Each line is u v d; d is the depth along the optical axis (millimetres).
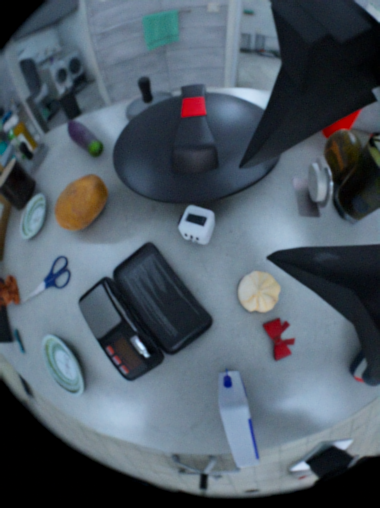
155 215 219
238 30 869
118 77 1031
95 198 169
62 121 1752
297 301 180
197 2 589
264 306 151
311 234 220
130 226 209
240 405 74
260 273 170
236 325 166
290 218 229
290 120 56
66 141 296
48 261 167
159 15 590
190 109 211
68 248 183
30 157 235
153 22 638
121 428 64
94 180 172
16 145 216
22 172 162
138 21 617
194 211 186
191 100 224
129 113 324
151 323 157
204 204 231
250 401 119
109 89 1102
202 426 95
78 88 2363
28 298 124
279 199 242
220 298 179
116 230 205
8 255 143
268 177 259
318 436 356
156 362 129
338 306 52
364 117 1659
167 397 114
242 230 218
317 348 152
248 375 137
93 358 120
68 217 153
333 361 141
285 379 134
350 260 63
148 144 210
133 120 254
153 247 197
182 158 179
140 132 224
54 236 187
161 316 162
